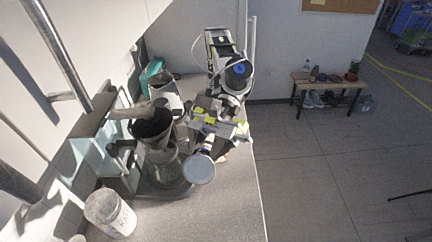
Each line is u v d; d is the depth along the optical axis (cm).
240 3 105.1
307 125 218.1
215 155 43.5
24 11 14.2
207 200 67.1
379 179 159.6
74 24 20.2
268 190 163.8
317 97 218.8
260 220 60.7
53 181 48.6
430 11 310.4
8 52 12.9
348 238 127.0
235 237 57.2
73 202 55.5
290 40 194.5
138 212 64.2
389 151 181.4
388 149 183.4
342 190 156.4
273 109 241.6
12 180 9.5
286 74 221.9
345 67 214.6
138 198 65.6
